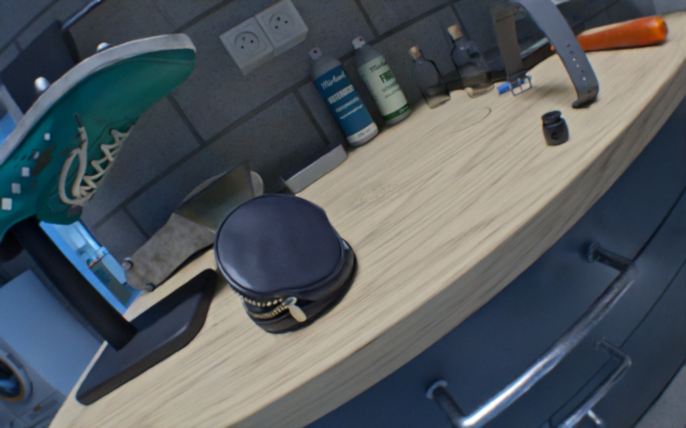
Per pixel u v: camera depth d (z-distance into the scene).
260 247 0.163
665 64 0.160
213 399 0.139
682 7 0.616
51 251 0.214
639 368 0.298
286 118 0.522
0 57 0.358
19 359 1.167
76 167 0.192
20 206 0.179
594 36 0.255
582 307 0.200
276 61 0.495
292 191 0.441
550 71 0.295
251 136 0.515
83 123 0.178
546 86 0.263
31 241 0.202
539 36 0.404
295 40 0.463
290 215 0.188
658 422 0.408
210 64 0.469
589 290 0.197
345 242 0.202
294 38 0.448
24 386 1.161
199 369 0.171
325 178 0.431
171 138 0.481
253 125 0.511
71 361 1.482
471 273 0.131
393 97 0.472
